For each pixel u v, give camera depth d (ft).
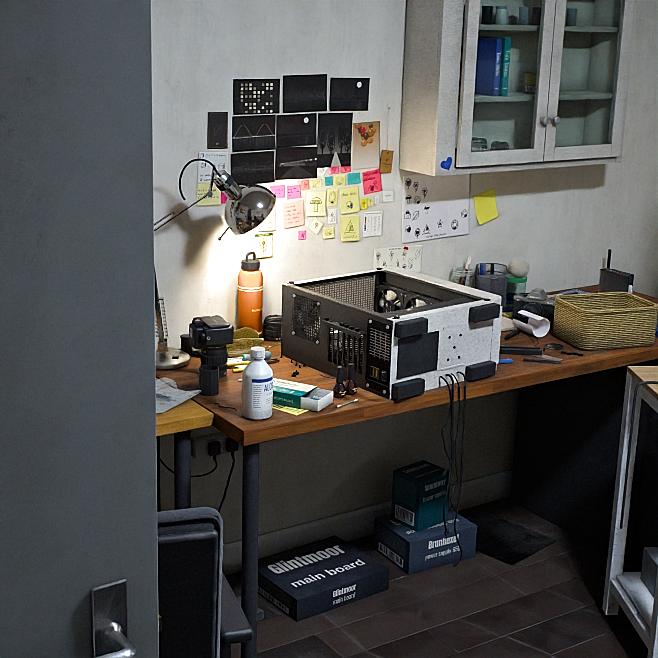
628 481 10.543
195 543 5.452
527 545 12.425
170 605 5.529
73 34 3.587
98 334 3.885
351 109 11.123
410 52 11.220
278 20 10.457
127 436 4.046
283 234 11.044
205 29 10.076
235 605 6.672
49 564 3.984
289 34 10.555
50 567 3.989
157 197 10.207
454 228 12.221
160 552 5.408
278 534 11.846
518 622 10.863
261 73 10.490
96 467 4.002
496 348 10.159
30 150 3.594
